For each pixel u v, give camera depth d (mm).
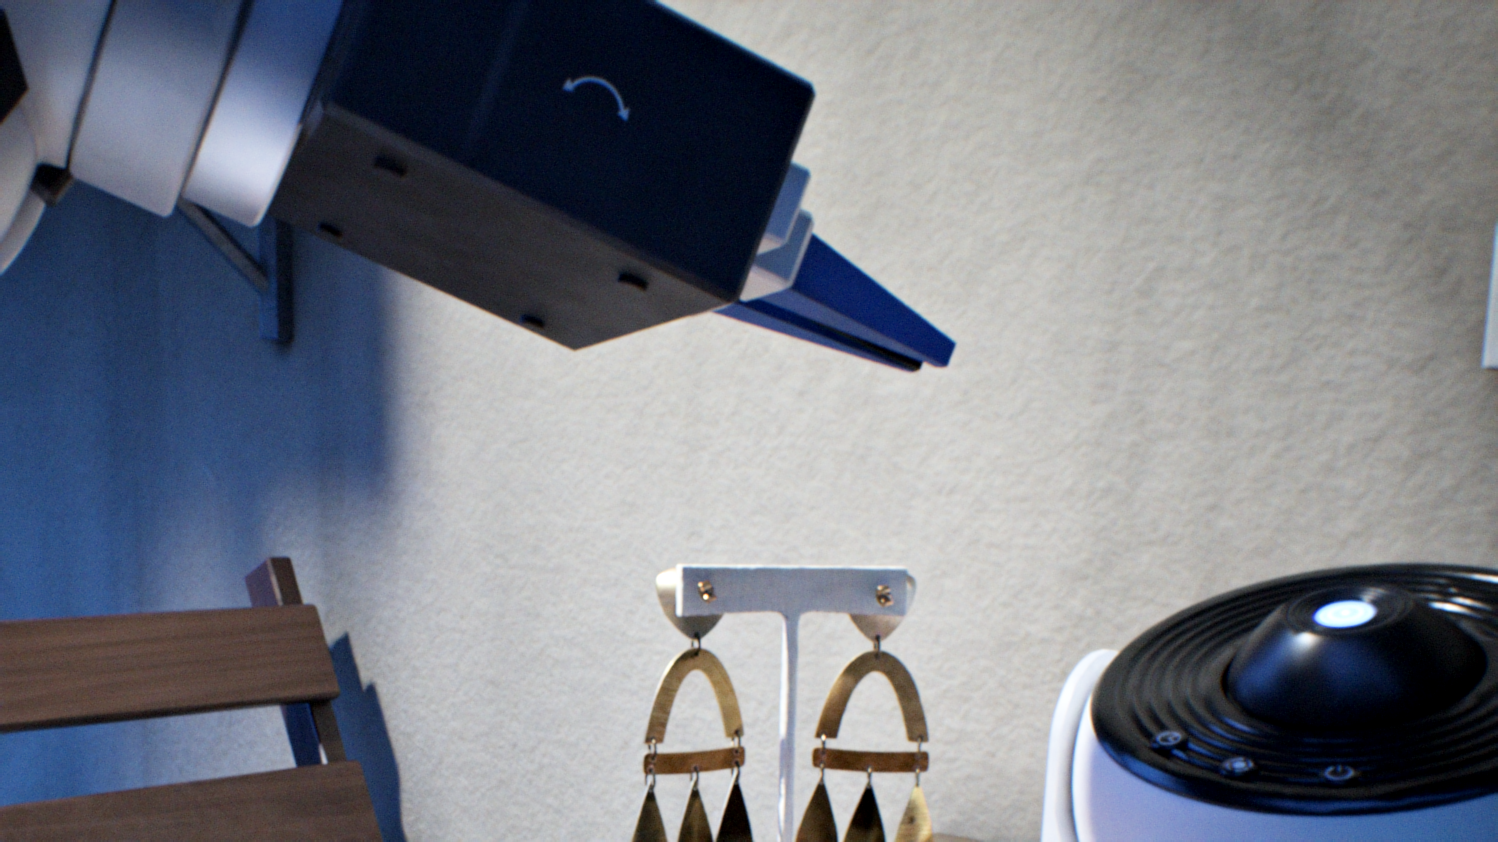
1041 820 706
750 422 798
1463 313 564
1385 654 365
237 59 293
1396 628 367
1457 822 337
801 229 329
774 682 806
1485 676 368
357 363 1021
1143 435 653
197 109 293
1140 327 649
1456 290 565
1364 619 375
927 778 746
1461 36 555
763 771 817
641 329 350
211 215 1024
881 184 728
